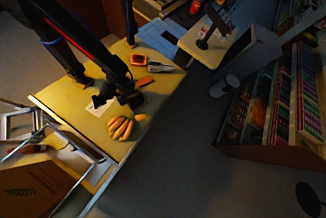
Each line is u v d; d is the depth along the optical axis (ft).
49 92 1.776
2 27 4.890
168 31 3.081
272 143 3.068
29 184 1.589
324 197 5.487
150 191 3.903
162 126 4.904
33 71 4.499
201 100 5.966
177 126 5.072
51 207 1.530
